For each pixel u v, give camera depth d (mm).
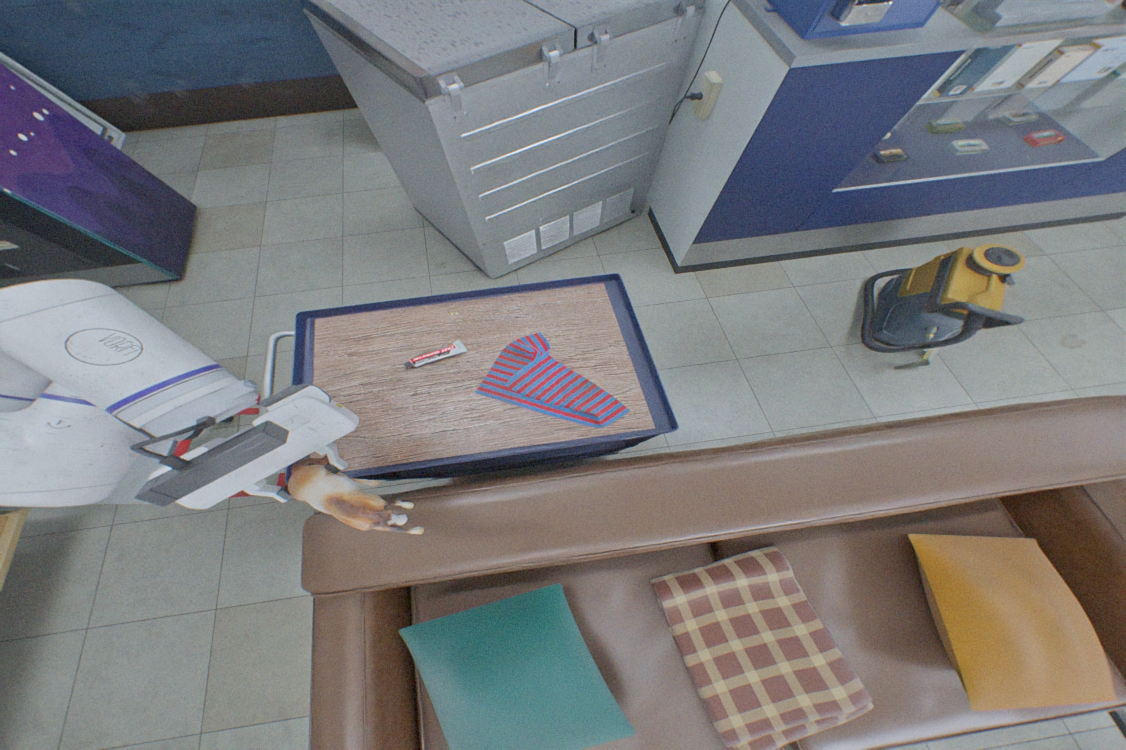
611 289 737
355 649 661
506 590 805
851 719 700
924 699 716
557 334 695
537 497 571
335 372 672
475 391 650
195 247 1803
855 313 1573
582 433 616
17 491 347
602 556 558
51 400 374
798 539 841
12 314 289
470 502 570
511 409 636
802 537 842
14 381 660
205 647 1134
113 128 2112
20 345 297
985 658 650
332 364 679
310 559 546
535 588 804
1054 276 1630
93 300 321
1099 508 738
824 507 557
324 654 655
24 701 1089
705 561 829
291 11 1759
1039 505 818
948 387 1429
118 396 324
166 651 1132
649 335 1550
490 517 560
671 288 1646
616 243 1759
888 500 559
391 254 1760
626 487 574
